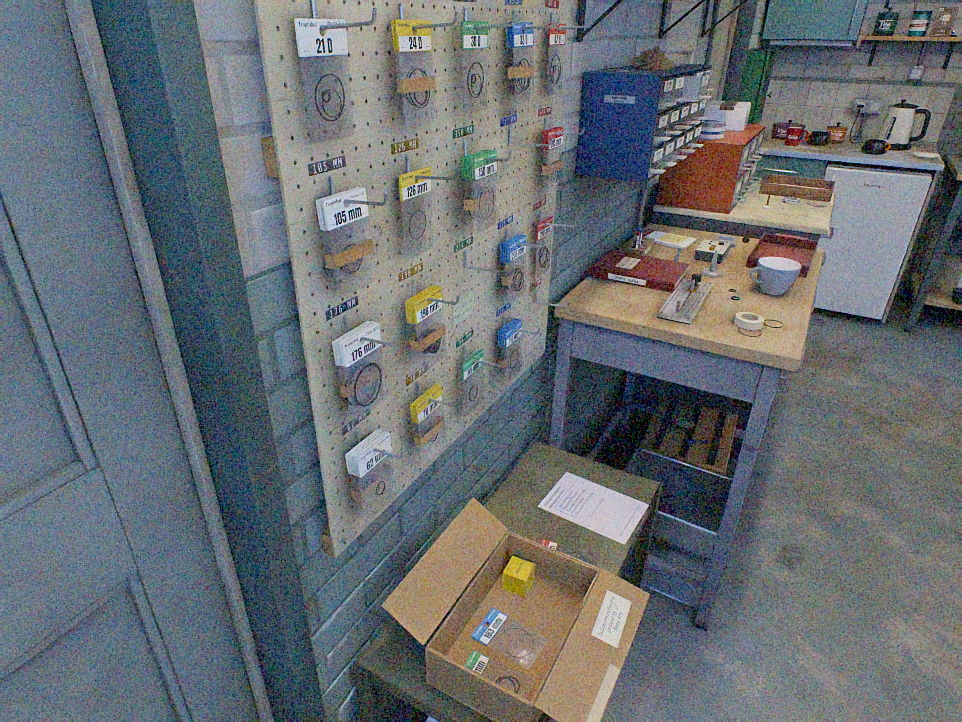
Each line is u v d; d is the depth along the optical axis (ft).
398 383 3.102
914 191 10.009
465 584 3.539
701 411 7.113
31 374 1.945
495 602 3.792
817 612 5.649
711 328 4.452
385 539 3.567
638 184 6.238
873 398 8.942
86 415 2.095
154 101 1.779
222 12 1.867
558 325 5.352
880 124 11.413
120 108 1.869
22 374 1.921
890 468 7.516
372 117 2.441
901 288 12.367
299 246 2.266
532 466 4.995
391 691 3.365
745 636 5.420
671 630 5.467
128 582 2.429
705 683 5.027
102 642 2.423
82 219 1.927
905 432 8.192
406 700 3.322
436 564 3.539
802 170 10.748
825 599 5.779
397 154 2.638
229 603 2.919
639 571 5.334
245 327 2.195
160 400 2.337
